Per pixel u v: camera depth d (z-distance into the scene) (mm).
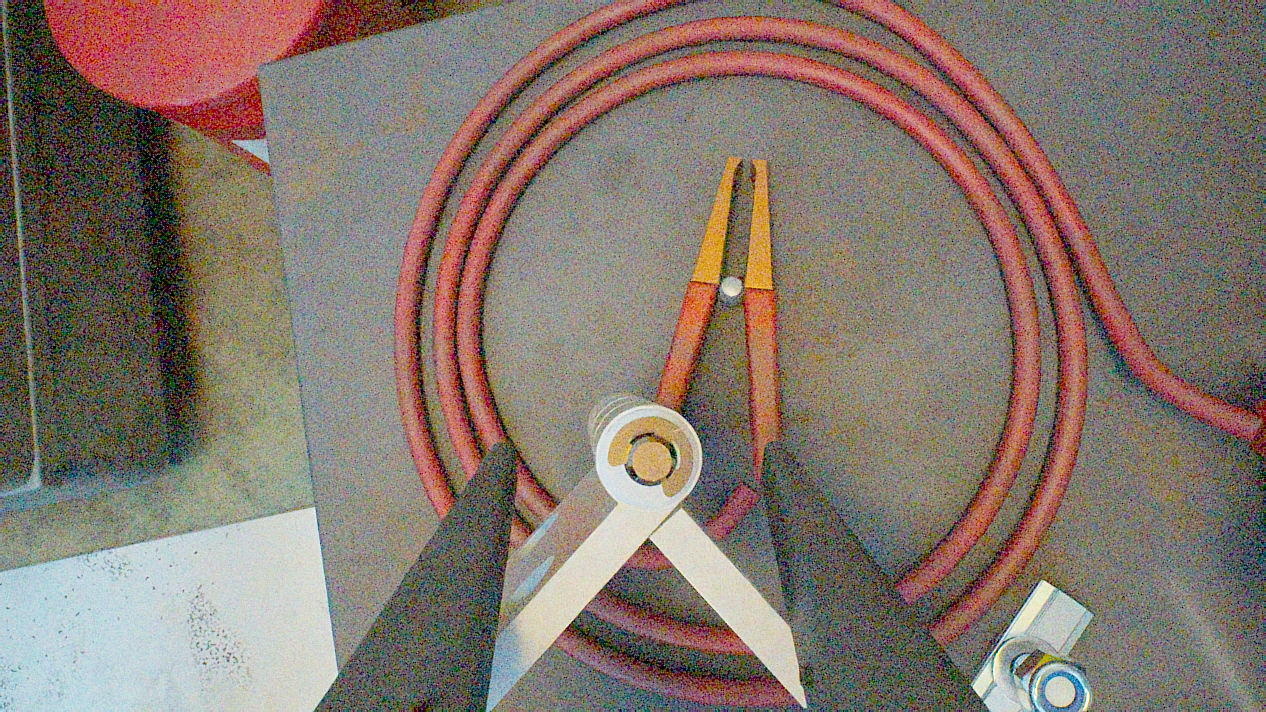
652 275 277
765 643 138
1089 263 253
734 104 282
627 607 257
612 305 278
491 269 284
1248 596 243
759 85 282
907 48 278
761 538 261
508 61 295
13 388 880
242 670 334
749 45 285
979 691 244
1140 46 269
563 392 276
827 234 272
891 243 270
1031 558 251
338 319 289
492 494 145
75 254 1014
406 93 298
